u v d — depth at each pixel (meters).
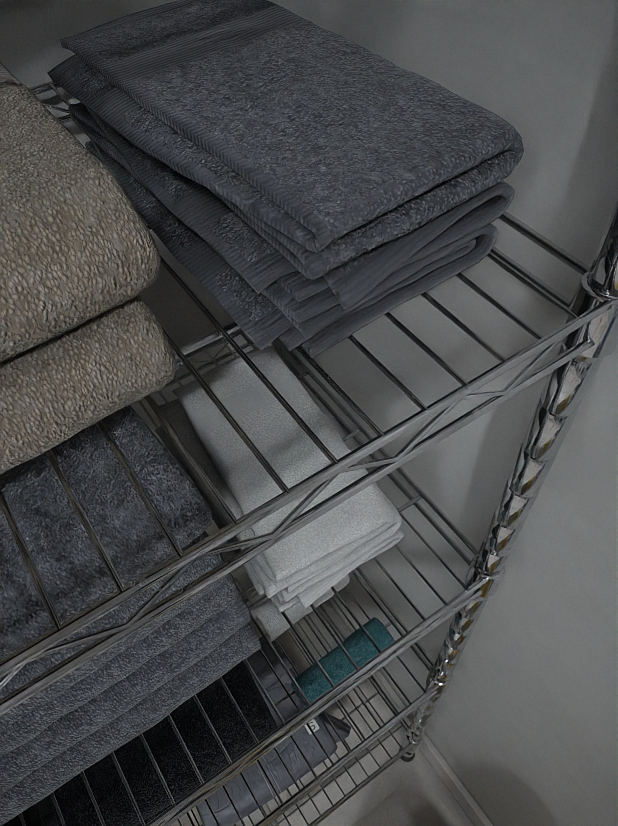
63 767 0.485
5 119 0.270
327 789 1.255
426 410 0.295
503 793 1.013
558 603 0.610
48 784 0.482
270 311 0.313
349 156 0.290
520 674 0.755
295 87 0.328
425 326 0.580
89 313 0.253
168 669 0.484
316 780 0.806
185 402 0.646
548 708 0.735
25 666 0.378
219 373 0.670
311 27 0.372
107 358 0.270
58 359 0.261
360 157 0.289
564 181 0.382
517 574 0.650
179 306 0.757
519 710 0.807
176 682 0.519
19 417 0.258
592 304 0.341
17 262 0.228
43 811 1.077
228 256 0.299
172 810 0.497
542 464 0.456
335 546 0.547
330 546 0.546
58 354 0.262
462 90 0.416
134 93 0.330
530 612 0.665
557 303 0.336
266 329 0.307
